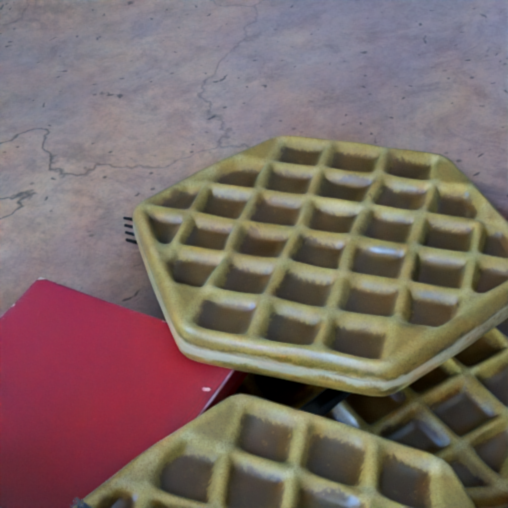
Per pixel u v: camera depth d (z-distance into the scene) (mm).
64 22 935
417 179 554
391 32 812
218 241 523
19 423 457
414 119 720
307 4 872
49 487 428
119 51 874
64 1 967
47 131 801
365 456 430
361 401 492
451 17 811
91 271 665
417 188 542
